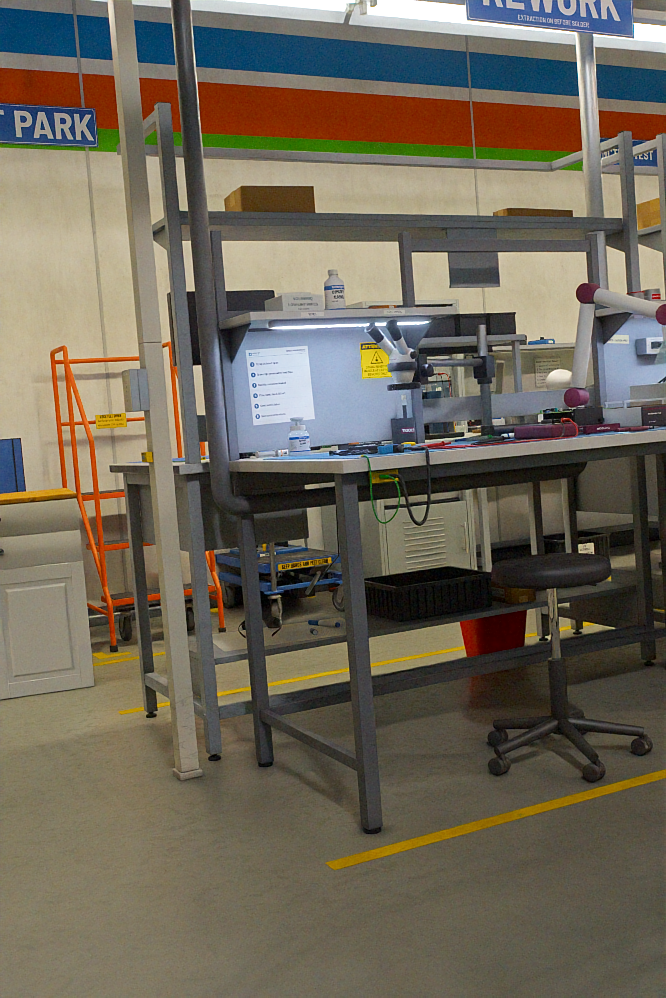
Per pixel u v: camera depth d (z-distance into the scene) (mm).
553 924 2140
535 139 7153
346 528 2620
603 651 4427
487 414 3565
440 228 3688
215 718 3359
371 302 5834
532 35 5297
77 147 5836
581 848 2494
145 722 3876
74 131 5816
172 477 3166
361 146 6589
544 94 7177
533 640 4735
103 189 5905
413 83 6737
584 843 2520
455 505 6102
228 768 3279
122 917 2318
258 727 3251
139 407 3108
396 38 6678
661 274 7661
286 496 3239
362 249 6612
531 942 2075
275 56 6327
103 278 5918
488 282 3766
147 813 2943
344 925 2204
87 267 5878
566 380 4200
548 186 7211
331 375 3384
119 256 5953
